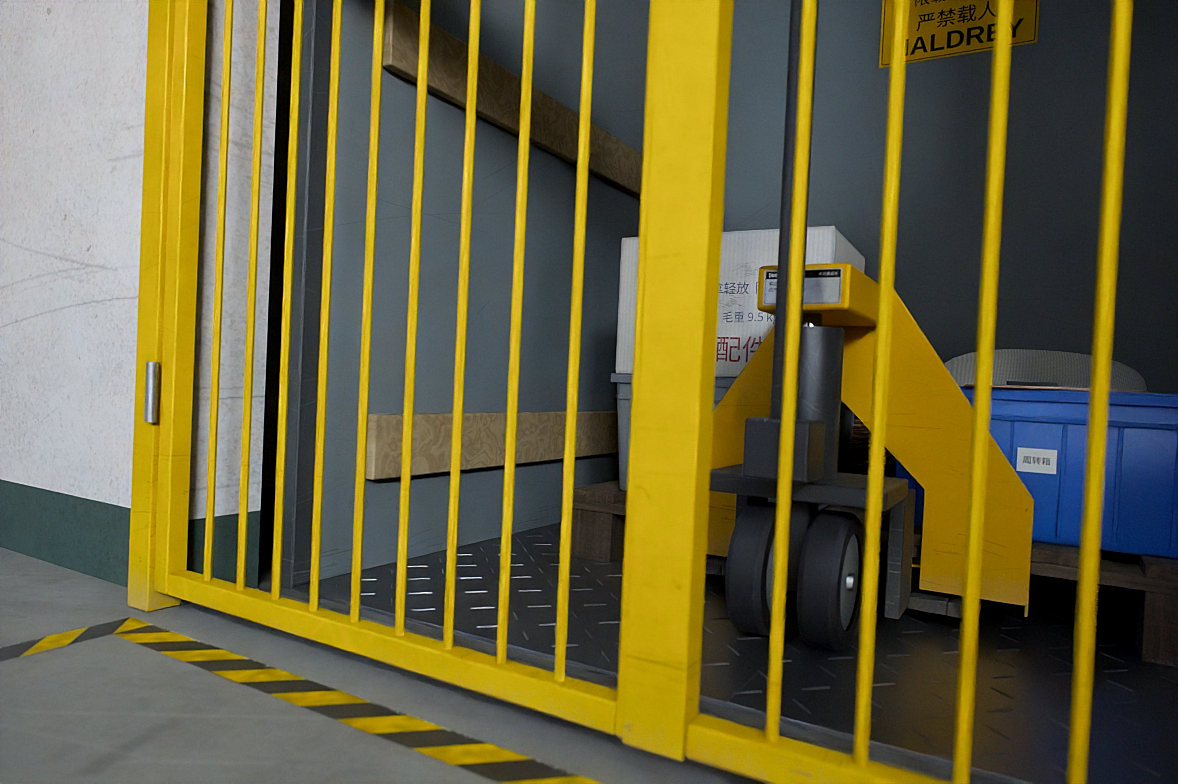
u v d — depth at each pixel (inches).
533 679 28.17
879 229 92.48
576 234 27.73
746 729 24.70
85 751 26.01
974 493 21.06
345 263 48.48
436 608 43.28
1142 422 41.32
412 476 54.61
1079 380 60.69
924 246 89.89
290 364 46.50
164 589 40.11
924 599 43.73
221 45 42.71
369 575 49.71
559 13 67.59
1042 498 44.01
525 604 44.85
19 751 25.80
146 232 40.94
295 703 30.47
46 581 45.69
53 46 50.18
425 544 56.13
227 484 44.35
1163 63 78.43
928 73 89.82
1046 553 41.92
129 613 40.55
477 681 29.43
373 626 33.10
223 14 42.72
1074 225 82.27
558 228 69.15
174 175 39.93
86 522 47.60
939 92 89.19
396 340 52.61
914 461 44.70
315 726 28.62
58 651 34.81
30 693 30.31
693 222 24.69
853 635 41.89
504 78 59.99
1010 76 85.48
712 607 46.03
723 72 25.01
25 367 51.80
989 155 21.01
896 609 41.16
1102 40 81.12
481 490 61.46
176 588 39.62
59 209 49.62
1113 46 19.57
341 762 26.06
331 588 46.31
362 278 49.74
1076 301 82.13
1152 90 78.88
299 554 46.55
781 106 98.76
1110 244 19.51
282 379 36.03
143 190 41.12
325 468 47.92
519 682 28.41
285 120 55.55
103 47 47.01
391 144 51.33
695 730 24.81
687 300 24.77
